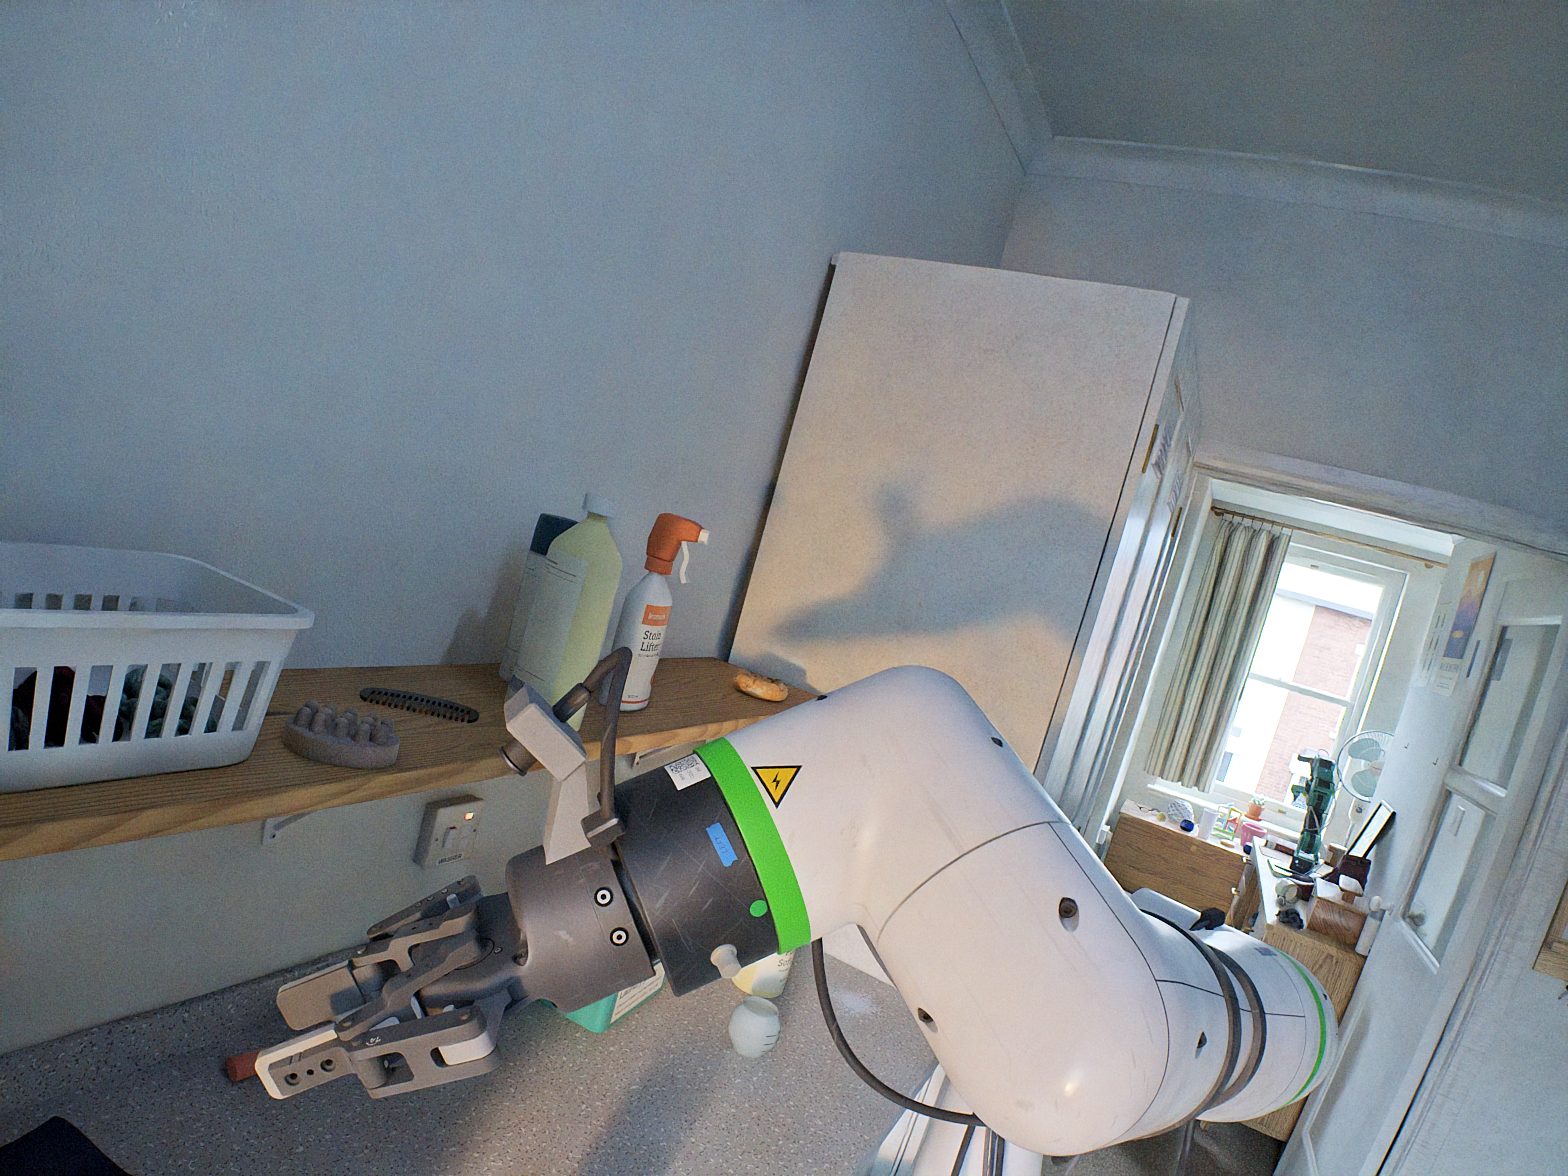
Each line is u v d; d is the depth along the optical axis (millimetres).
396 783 746
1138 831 5314
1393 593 5231
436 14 865
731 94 1297
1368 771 4892
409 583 1057
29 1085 787
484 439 1092
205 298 765
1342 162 2020
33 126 610
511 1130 975
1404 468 2028
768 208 1463
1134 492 1402
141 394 743
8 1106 771
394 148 876
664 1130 1043
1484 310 1942
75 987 827
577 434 1230
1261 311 2188
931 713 421
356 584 993
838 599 1632
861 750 411
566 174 1078
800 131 1477
